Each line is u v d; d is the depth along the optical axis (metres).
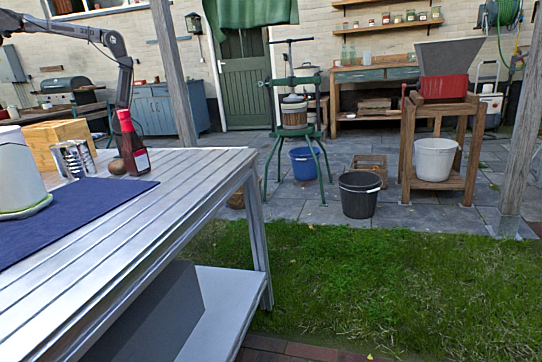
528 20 3.511
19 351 0.370
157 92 4.552
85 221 0.675
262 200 2.466
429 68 1.943
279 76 4.482
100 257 0.544
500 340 1.152
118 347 0.725
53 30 0.966
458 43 1.798
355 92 4.298
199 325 1.043
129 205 0.751
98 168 1.065
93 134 3.073
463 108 1.884
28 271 0.527
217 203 0.853
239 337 1.014
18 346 0.377
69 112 3.144
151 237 0.594
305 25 4.128
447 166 2.141
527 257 1.553
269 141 4.241
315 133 2.341
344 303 1.387
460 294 1.348
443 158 2.101
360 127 4.465
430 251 1.652
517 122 1.556
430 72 1.961
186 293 0.982
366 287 1.451
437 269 1.538
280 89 4.549
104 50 5.045
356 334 1.222
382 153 3.340
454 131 3.913
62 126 1.061
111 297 0.484
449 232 1.802
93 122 5.158
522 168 1.591
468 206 2.095
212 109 4.958
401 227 1.893
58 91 4.857
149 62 4.923
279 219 2.123
